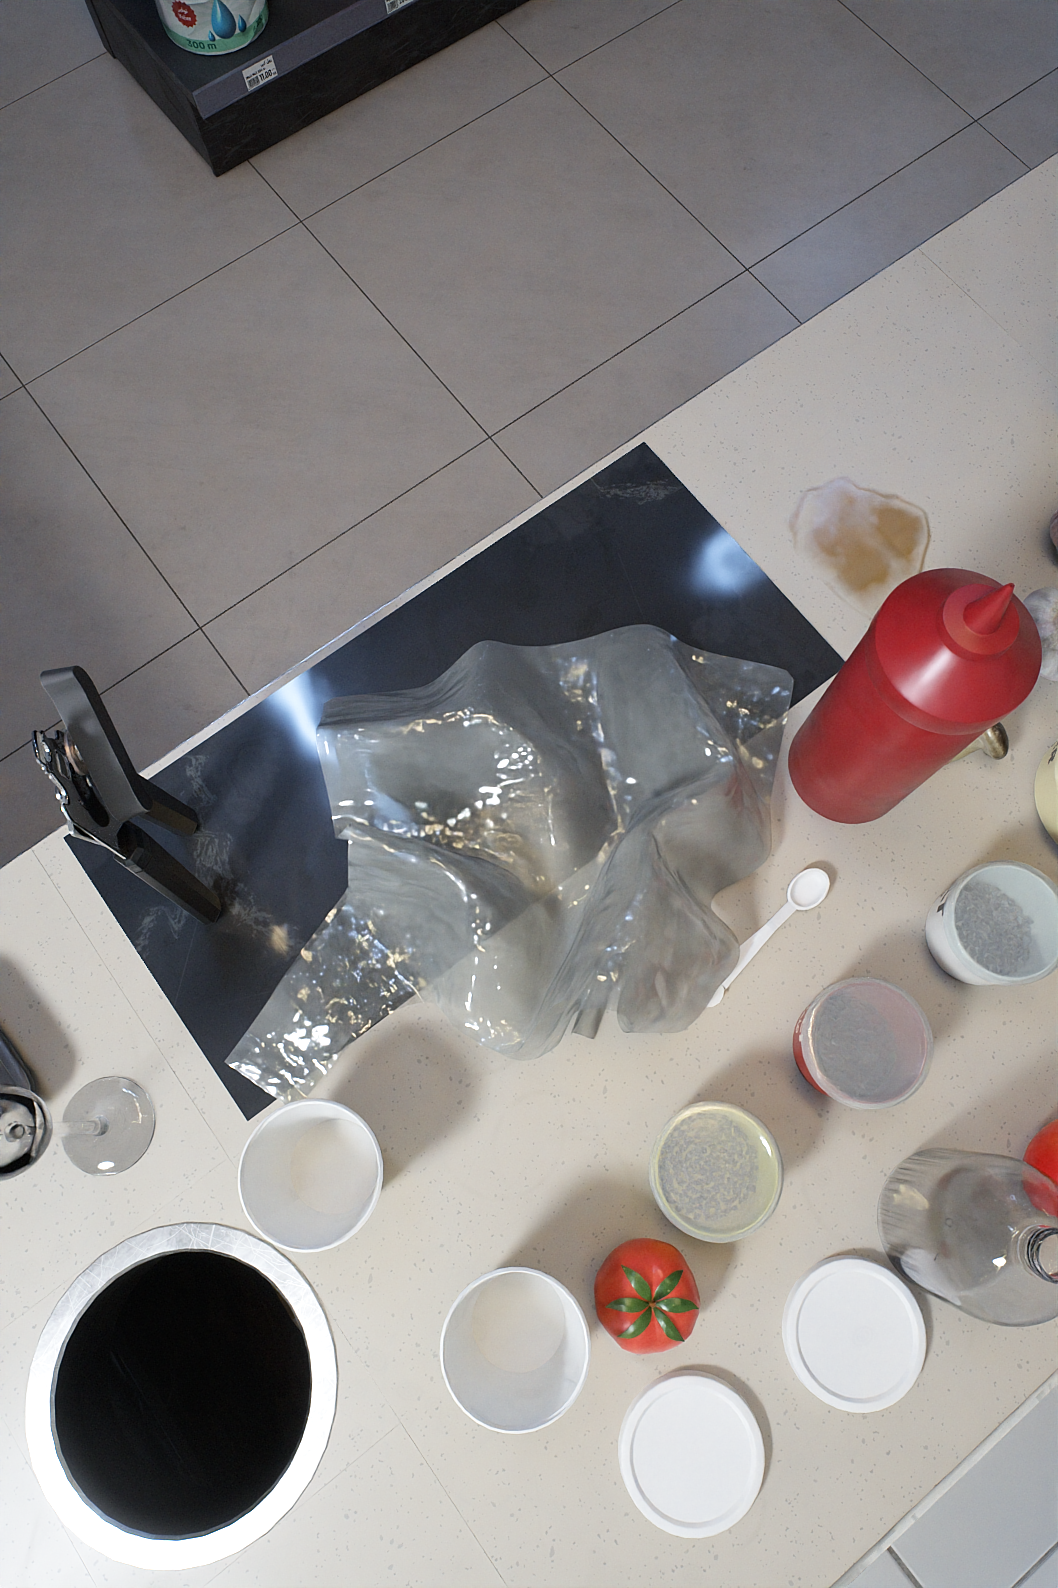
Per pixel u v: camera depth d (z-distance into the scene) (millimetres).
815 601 680
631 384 1787
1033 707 659
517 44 2006
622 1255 537
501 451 1752
